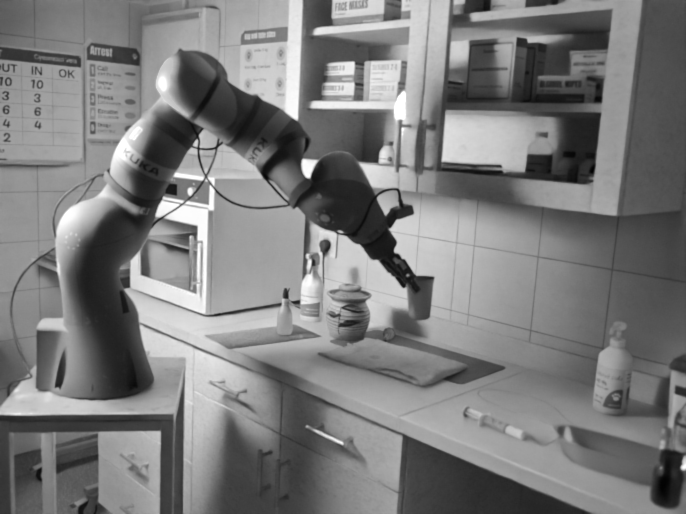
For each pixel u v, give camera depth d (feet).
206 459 6.995
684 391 4.764
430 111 5.597
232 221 7.437
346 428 5.563
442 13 5.441
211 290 7.395
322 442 5.774
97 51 9.817
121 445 8.223
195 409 7.060
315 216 5.074
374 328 7.377
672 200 5.208
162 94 4.887
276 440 6.194
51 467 6.371
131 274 8.394
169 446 5.222
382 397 5.440
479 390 5.702
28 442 10.018
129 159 5.130
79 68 9.638
